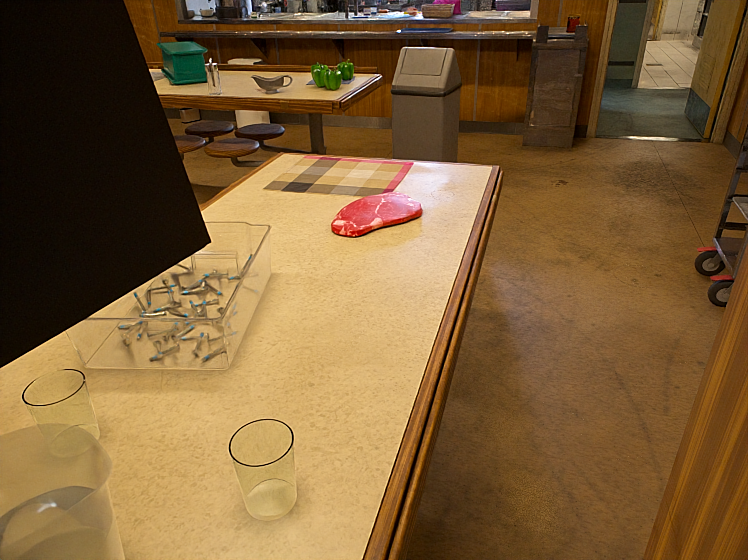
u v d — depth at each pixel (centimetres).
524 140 448.3
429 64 341.3
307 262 120.2
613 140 456.8
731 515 13.9
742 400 14.0
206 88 299.6
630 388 194.1
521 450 170.8
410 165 175.9
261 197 155.2
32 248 5.6
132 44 6.4
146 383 86.3
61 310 5.9
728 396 14.9
